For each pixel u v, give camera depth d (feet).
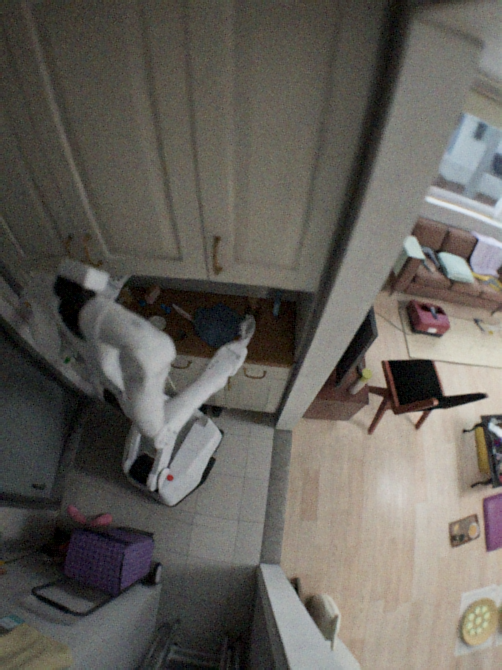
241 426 6.319
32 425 4.607
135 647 2.570
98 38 0.892
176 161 1.676
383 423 6.354
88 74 1.088
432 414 6.445
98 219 2.169
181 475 4.538
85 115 1.340
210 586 4.264
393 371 5.519
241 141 1.537
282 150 1.549
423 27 0.613
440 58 0.712
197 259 2.483
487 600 3.318
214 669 2.674
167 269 2.635
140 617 2.969
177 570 4.421
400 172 1.324
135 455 4.417
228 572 4.461
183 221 2.129
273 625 1.970
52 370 4.847
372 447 6.018
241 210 2.009
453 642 2.944
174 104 1.321
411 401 5.075
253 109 1.334
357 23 0.787
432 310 7.579
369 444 6.063
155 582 3.927
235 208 2.009
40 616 1.712
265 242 2.235
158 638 3.131
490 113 4.448
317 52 0.985
